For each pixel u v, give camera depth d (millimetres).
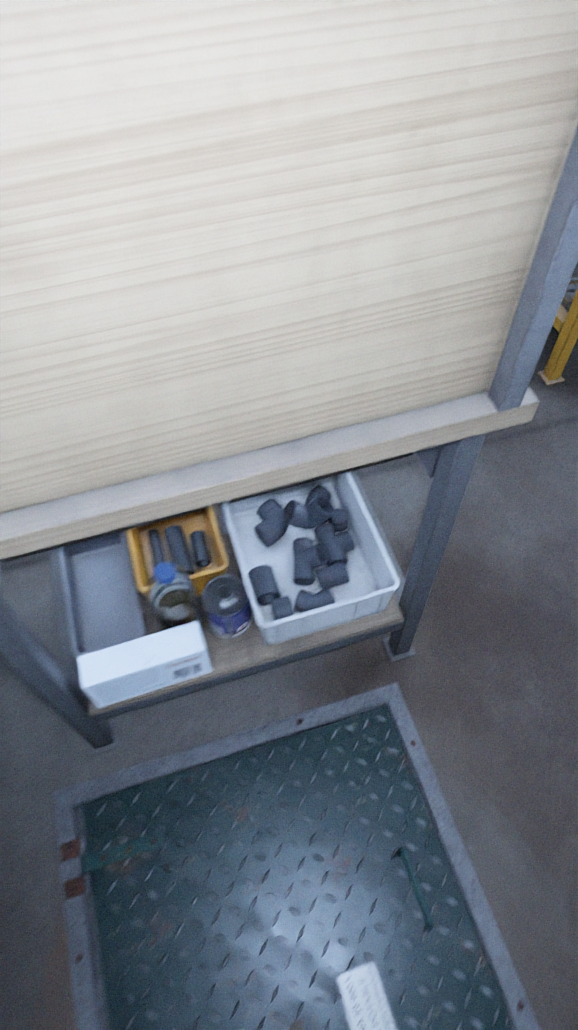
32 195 458
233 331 608
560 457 1825
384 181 532
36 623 1572
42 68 401
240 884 1259
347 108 476
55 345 562
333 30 432
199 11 402
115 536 1412
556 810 1321
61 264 505
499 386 771
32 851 1297
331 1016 1144
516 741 1398
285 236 545
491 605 1576
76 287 525
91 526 730
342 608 1245
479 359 748
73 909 1239
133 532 1370
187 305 570
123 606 1350
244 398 684
